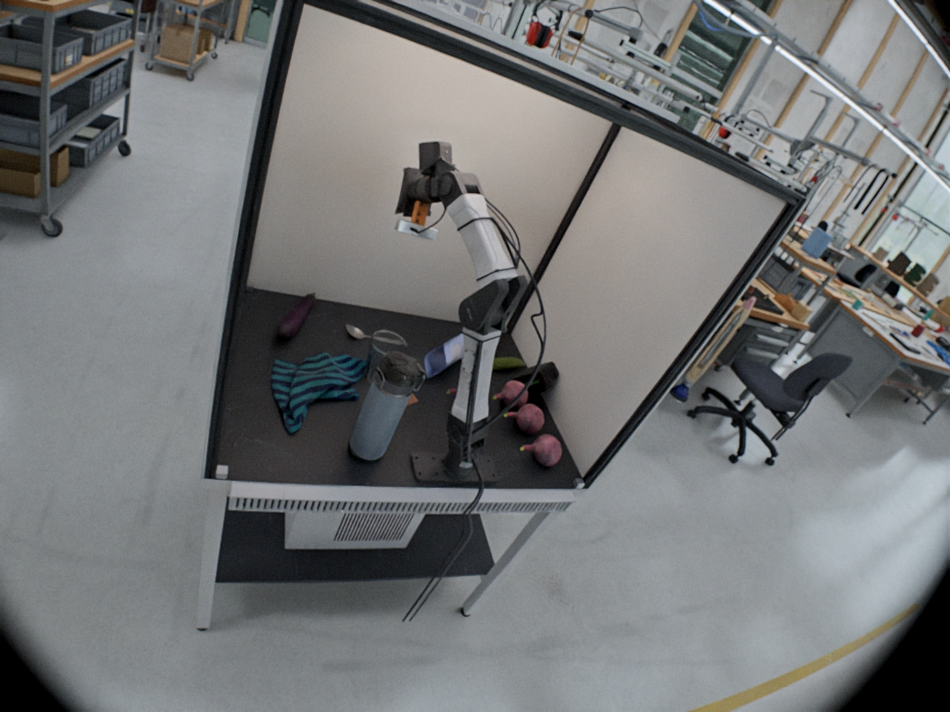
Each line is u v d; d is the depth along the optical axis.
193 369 1.937
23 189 2.131
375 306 1.472
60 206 2.422
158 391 1.785
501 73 0.563
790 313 3.133
